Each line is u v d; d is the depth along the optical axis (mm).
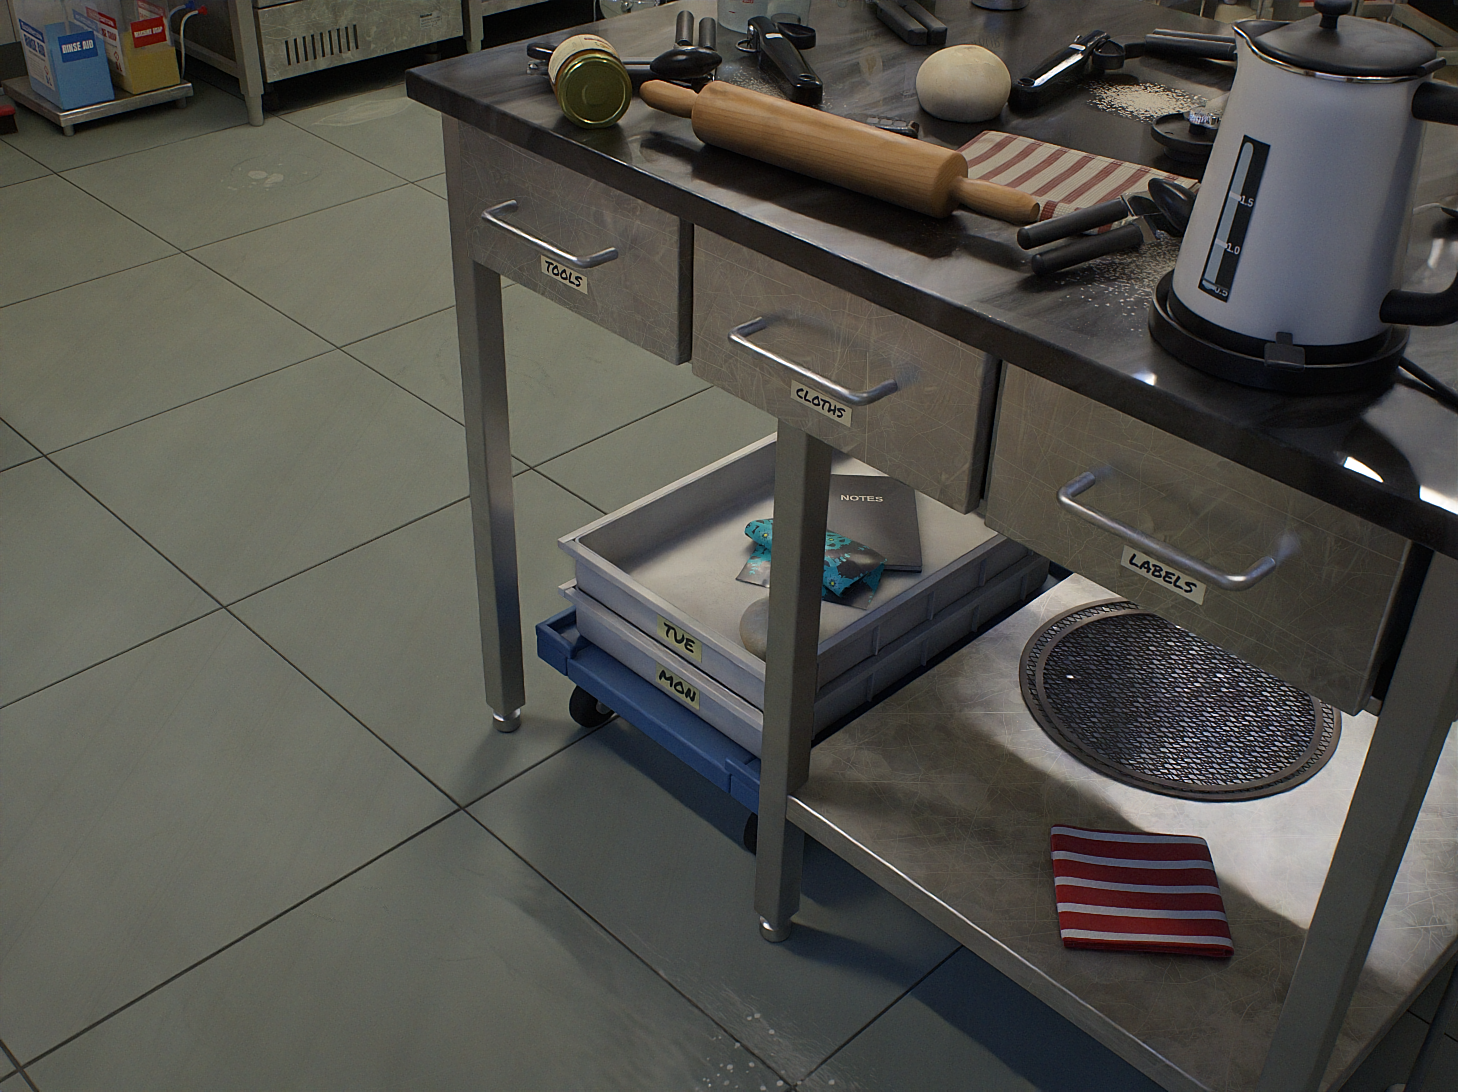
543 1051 1706
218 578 2386
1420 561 1100
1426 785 1153
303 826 1970
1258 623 1151
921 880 1601
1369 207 1067
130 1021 1725
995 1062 1709
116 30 3817
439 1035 1720
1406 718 1110
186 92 3971
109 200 3521
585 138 1490
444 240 3390
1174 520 1170
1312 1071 1304
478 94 1581
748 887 1906
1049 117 1567
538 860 1934
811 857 1949
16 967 1781
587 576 1976
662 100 1493
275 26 3832
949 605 1996
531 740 2109
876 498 2163
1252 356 1127
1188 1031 1457
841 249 1302
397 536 2488
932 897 1585
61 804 1991
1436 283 1276
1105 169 1439
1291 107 1050
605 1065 1694
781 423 1466
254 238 3376
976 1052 1719
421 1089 1664
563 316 3115
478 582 1998
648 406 2836
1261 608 1145
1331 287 1091
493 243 1662
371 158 3758
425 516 2538
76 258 3274
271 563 2421
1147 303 1234
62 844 1935
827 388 1314
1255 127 1073
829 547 2035
